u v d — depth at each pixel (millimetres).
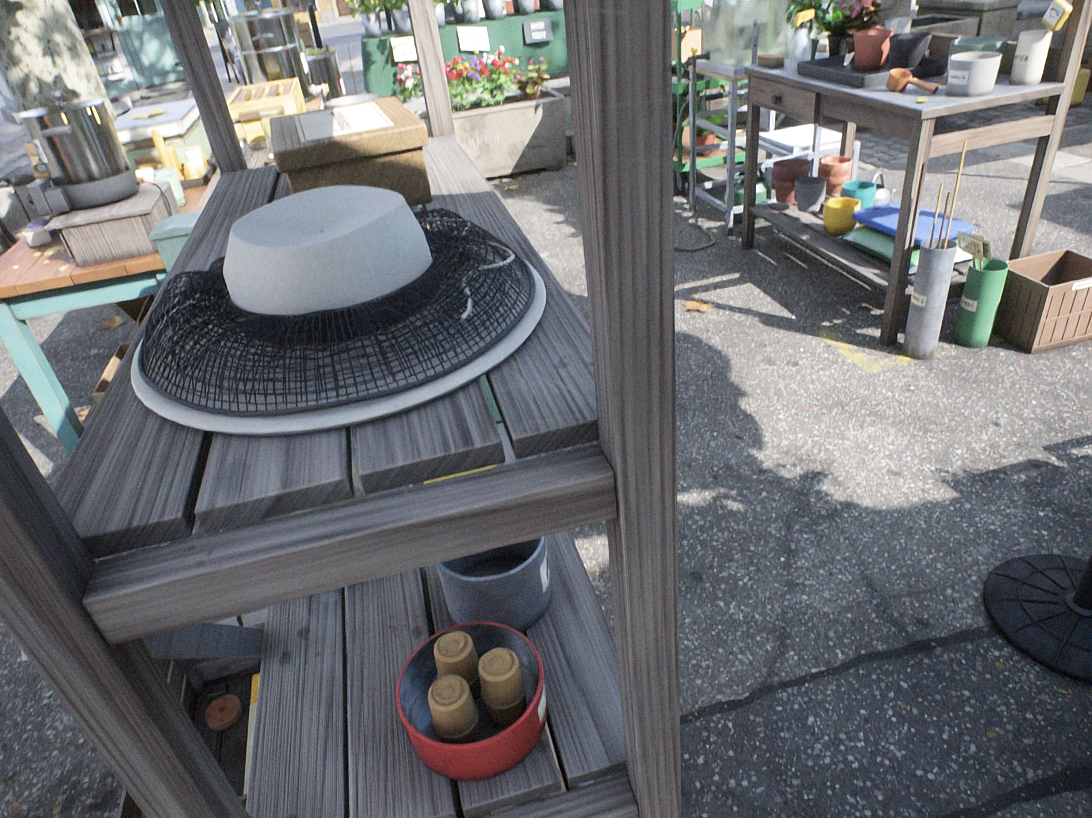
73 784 1602
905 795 1386
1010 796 1363
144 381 493
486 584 680
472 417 435
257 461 422
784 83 3011
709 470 2263
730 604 1816
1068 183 3976
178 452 439
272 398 461
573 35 300
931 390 2489
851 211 3062
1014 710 1503
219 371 501
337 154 757
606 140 304
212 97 1014
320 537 384
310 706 681
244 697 1733
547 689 668
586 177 328
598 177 312
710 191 4551
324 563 387
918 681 1582
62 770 1634
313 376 477
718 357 2834
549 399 443
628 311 348
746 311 3133
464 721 597
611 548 461
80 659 376
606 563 1980
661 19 285
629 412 378
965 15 5291
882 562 1874
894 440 2285
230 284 514
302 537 385
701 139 4447
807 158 3756
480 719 645
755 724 1541
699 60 3782
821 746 1485
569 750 616
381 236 499
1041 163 2520
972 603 1737
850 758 1457
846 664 1636
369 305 497
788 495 2127
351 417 437
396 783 608
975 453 2190
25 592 349
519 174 5386
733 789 1432
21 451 343
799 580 1855
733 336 2961
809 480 2172
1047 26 2301
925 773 1416
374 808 592
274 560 378
